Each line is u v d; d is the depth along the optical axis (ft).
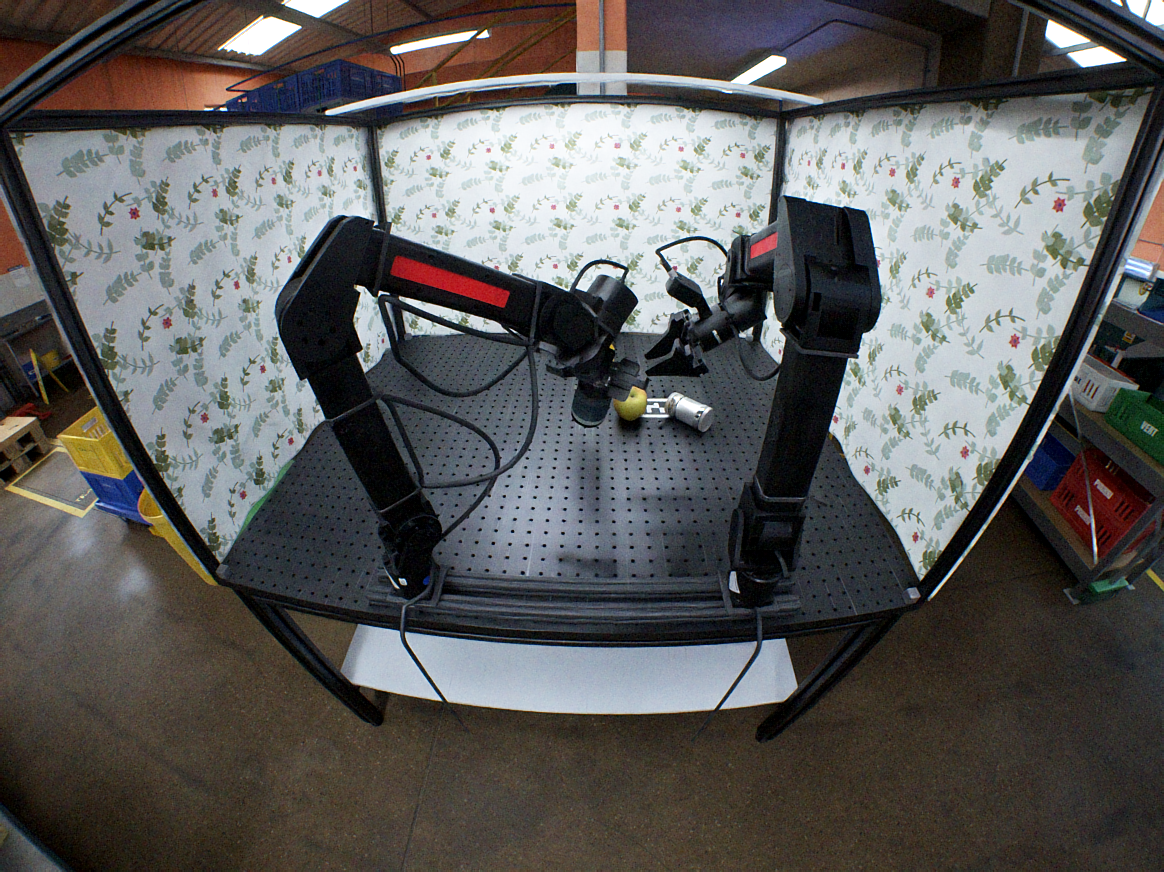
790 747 2.846
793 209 1.019
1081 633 2.884
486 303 1.288
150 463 1.327
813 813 2.316
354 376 1.113
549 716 3.281
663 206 3.471
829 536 1.980
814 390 1.153
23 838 1.035
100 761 2.049
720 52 6.141
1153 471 2.376
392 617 1.676
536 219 3.595
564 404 3.078
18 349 9.185
